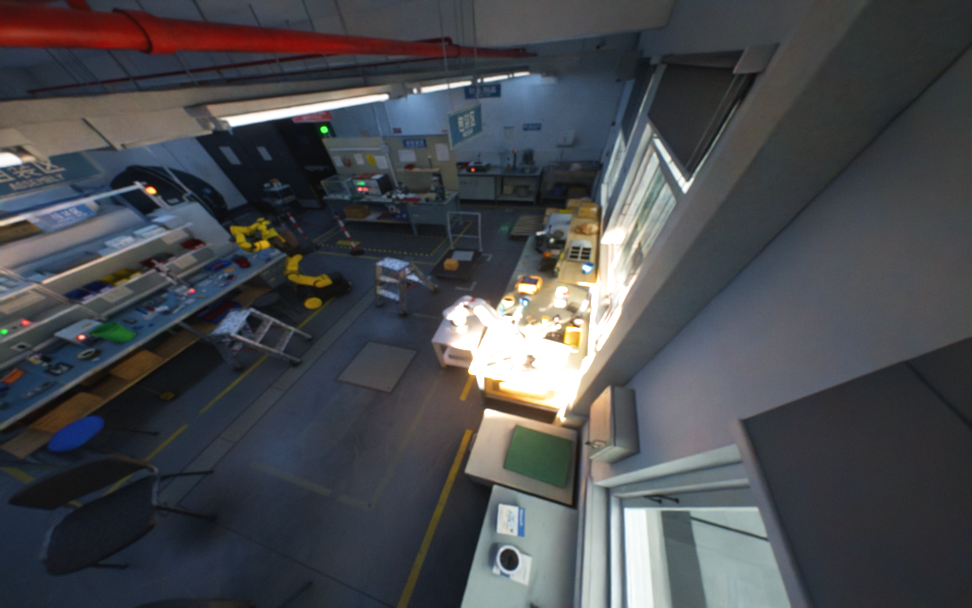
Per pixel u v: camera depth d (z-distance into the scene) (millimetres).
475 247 4836
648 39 3095
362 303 3831
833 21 341
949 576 225
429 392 2683
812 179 437
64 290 2518
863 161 394
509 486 1511
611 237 2797
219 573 1774
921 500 250
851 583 283
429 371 2874
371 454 2274
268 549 1849
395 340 3248
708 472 650
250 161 6217
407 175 5098
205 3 1970
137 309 2674
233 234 2842
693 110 1073
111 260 2741
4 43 545
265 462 2284
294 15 2511
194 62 3378
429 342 3186
